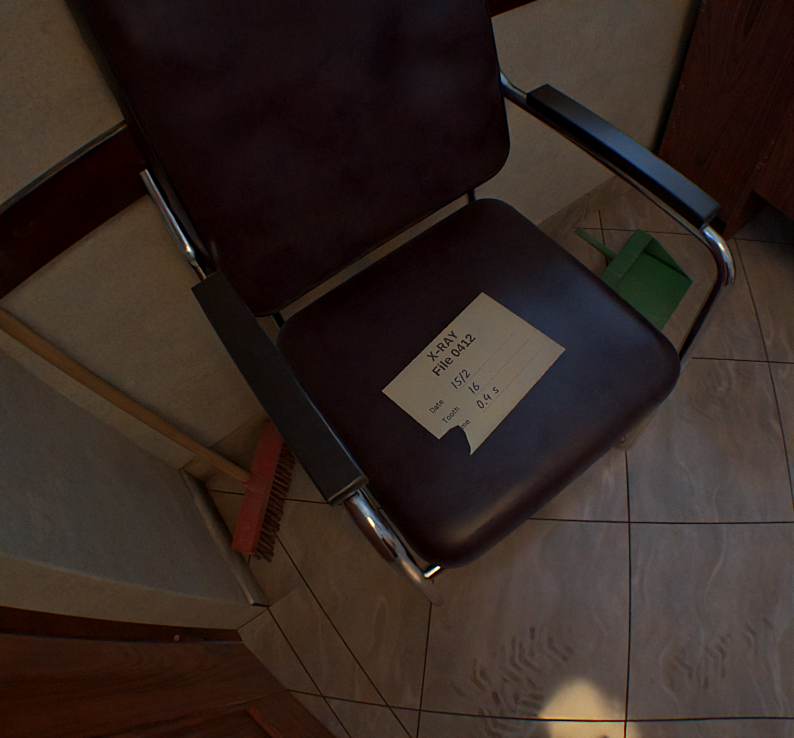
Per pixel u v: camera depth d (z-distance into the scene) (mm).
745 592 907
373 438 676
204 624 879
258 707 770
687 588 936
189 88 459
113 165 546
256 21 451
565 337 701
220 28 436
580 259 1339
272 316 805
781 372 1110
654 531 1002
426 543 614
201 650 805
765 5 804
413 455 657
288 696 917
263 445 1113
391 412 688
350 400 707
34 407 636
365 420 690
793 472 998
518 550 1030
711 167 1179
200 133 493
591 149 627
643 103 1154
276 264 663
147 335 792
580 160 1181
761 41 853
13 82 421
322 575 1061
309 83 520
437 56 590
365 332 751
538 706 882
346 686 949
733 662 849
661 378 663
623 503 1039
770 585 902
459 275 776
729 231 1252
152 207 639
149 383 870
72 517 564
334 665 972
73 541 533
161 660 661
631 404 653
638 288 1270
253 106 511
